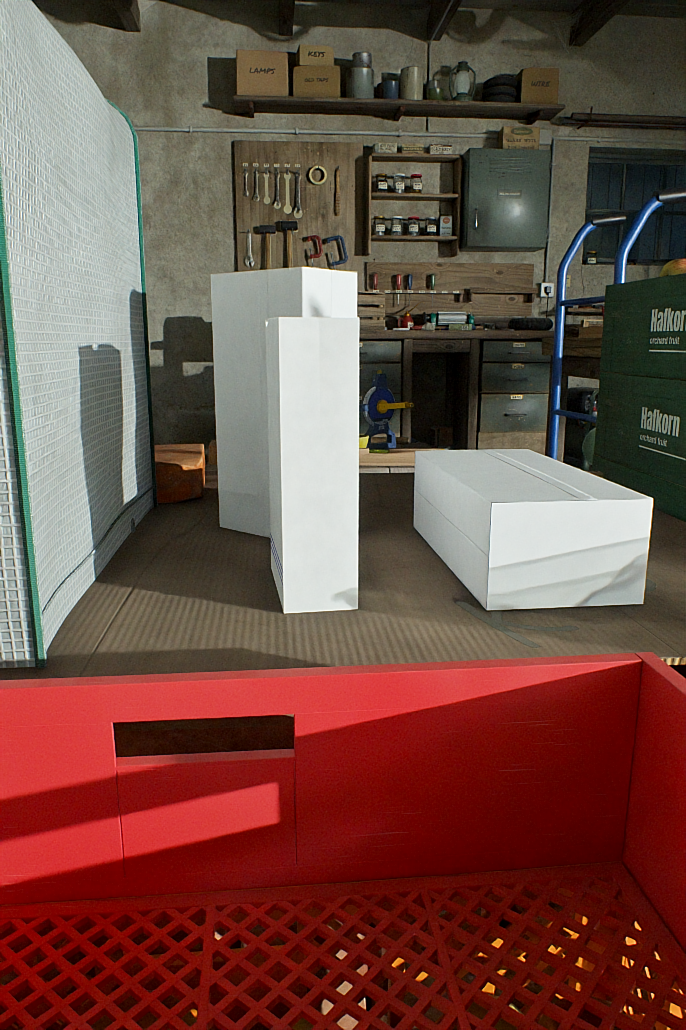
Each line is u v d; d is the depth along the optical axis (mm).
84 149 784
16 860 479
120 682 461
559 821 514
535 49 4467
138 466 1086
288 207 4524
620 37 4489
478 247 4503
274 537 805
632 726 503
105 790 474
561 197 4674
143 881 491
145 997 416
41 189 639
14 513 570
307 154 4466
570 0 4272
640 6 4335
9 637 591
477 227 4448
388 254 4667
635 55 4519
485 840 511
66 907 482
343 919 475
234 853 494
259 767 481
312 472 697
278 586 776
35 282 639
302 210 4535
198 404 4779
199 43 4311
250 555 920
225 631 679
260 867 498
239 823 489
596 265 4787
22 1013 405
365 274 4683
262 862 497
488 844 512
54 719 460
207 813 485
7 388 549
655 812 480
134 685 460
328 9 4326
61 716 460
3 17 537
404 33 4389
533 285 4783
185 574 845
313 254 4598
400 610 732
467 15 4394
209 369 4736
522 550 716
